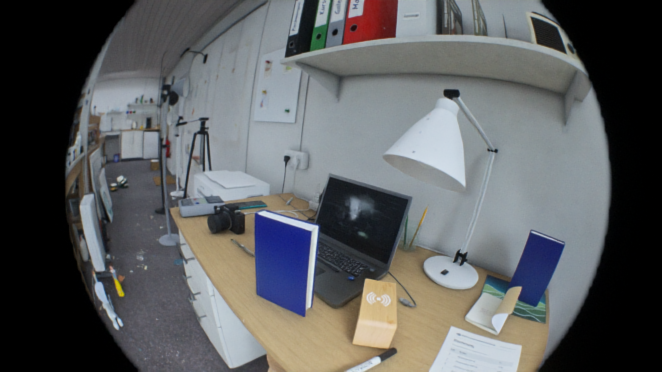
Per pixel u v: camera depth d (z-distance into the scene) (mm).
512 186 650
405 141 394
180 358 765
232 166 1962
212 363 827
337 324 449
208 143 1636
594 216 404
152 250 1628
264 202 1170
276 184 1512
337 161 1152
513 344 339
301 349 368
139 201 2557
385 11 708
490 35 614
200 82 2636
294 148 1361
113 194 2523
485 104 684
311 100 1238
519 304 487
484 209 723
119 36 1601
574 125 457
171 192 3132
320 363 340
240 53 1805
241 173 1570
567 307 440
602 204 365
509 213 661
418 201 894
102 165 3235
